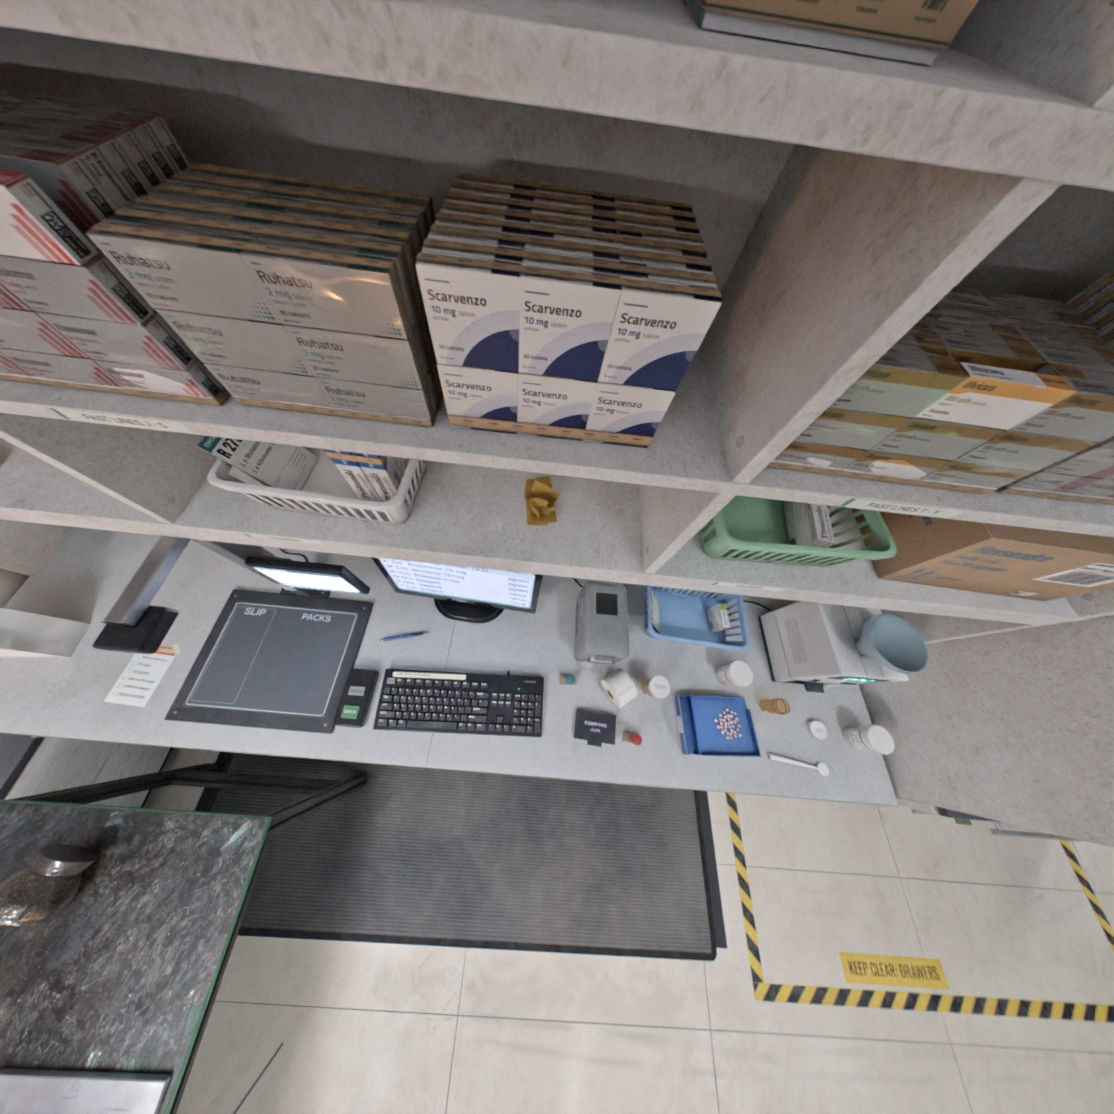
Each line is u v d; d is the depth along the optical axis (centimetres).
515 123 30.3
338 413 33.8
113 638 54.0
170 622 58.0
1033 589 57.8
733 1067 123.6
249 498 58.4
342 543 56.3
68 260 22.6
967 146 13.9
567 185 33.6
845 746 91.6
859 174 23.1
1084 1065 130.6
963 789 76.7
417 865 141.5
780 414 28.3
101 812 87.1
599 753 86.4
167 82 29.8
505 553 57.4
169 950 77.3
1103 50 12.8
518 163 32.5
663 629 102.4
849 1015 131.8
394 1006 124.0
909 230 19.3
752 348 33.2
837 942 141.2
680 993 131.0
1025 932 147.3
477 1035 122.4
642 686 94.7
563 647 97.9
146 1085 67.8
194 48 13.3
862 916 145.6
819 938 141.3
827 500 35.7
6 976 73.8
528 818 151.5
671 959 135.1
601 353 26.5
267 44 13.1
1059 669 64.8
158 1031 72.0
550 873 143.6
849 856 154.8
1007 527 47.4
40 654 82.2
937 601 59.6
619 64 12.8
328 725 83.6
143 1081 68.0
